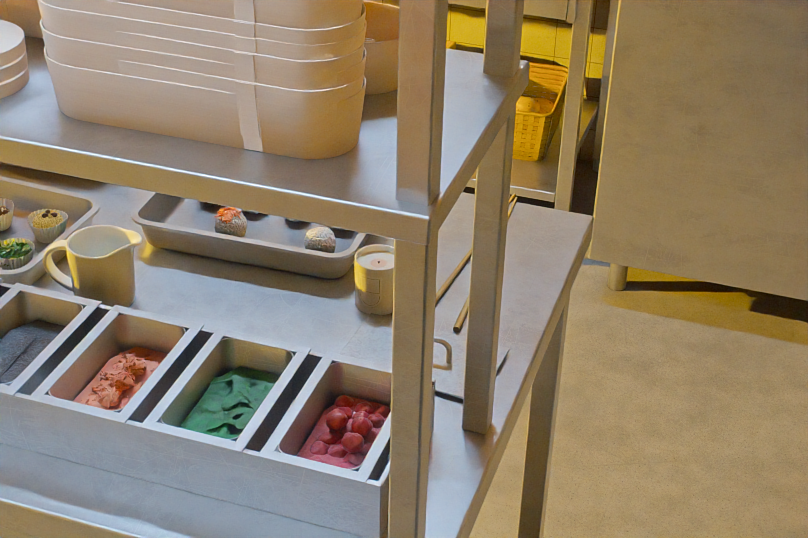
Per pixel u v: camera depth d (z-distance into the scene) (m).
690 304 3.095
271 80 0.972
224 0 0.951
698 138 2.758
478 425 1.361
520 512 1.994
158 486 1.290
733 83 2.671
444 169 0.999
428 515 1.264
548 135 3.219
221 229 1.661
